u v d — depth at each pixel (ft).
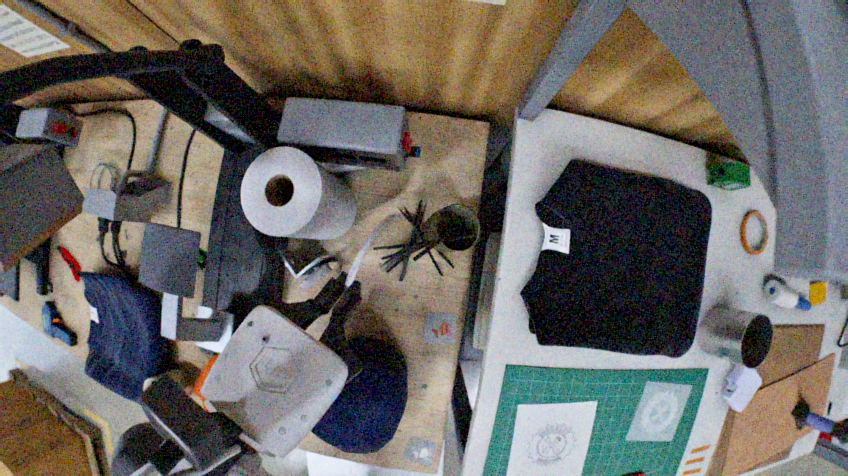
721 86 0.378
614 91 1.628
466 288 2.208
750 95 0.320
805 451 1.698
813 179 0.218
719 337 1.589
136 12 1.187
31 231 0.500
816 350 1.764
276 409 0.765
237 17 1.348
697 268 1.624
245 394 0.761
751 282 1.809
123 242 2.228
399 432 2.149
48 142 1.773
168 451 0.407
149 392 0.424
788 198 0.253
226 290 2.110
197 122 1.641
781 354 1.771
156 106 2.295
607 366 1.787
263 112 1.781
